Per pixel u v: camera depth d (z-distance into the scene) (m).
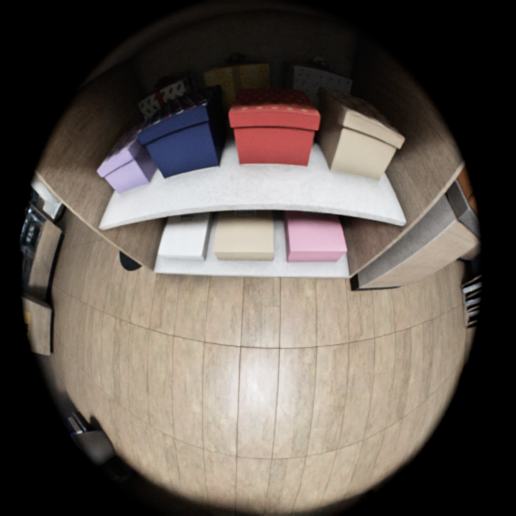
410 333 0.506
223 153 0.321
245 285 0.689
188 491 0.319
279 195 0.264
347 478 0.283
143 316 0.678
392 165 0.240
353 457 0.341
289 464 0.395
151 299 0.704
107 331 0.659
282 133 0.224
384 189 0.259
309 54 0.238
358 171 0.258
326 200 0.254
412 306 0.549
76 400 0.444
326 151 0.275
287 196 0.262
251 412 0.512
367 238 0.410
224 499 0.309
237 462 0.419
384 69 0.107
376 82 0.165
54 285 0.882
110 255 0.837
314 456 0.395
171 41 0.170
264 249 0.528
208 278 0.714
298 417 0.484
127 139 0.244
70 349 0.609
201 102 0.187
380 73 0.130
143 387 0.555
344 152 0.228
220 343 0.618
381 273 0.395
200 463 0.414
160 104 0.314
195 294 0.695
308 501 0.259
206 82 0.282
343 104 0.165
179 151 0.254
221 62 0.295
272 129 0.219
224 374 0.575
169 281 0.727
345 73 0.257
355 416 0.436
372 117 0.156
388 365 0.486
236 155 0.313
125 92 0.238
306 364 0.560
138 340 0.638
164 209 0.282
